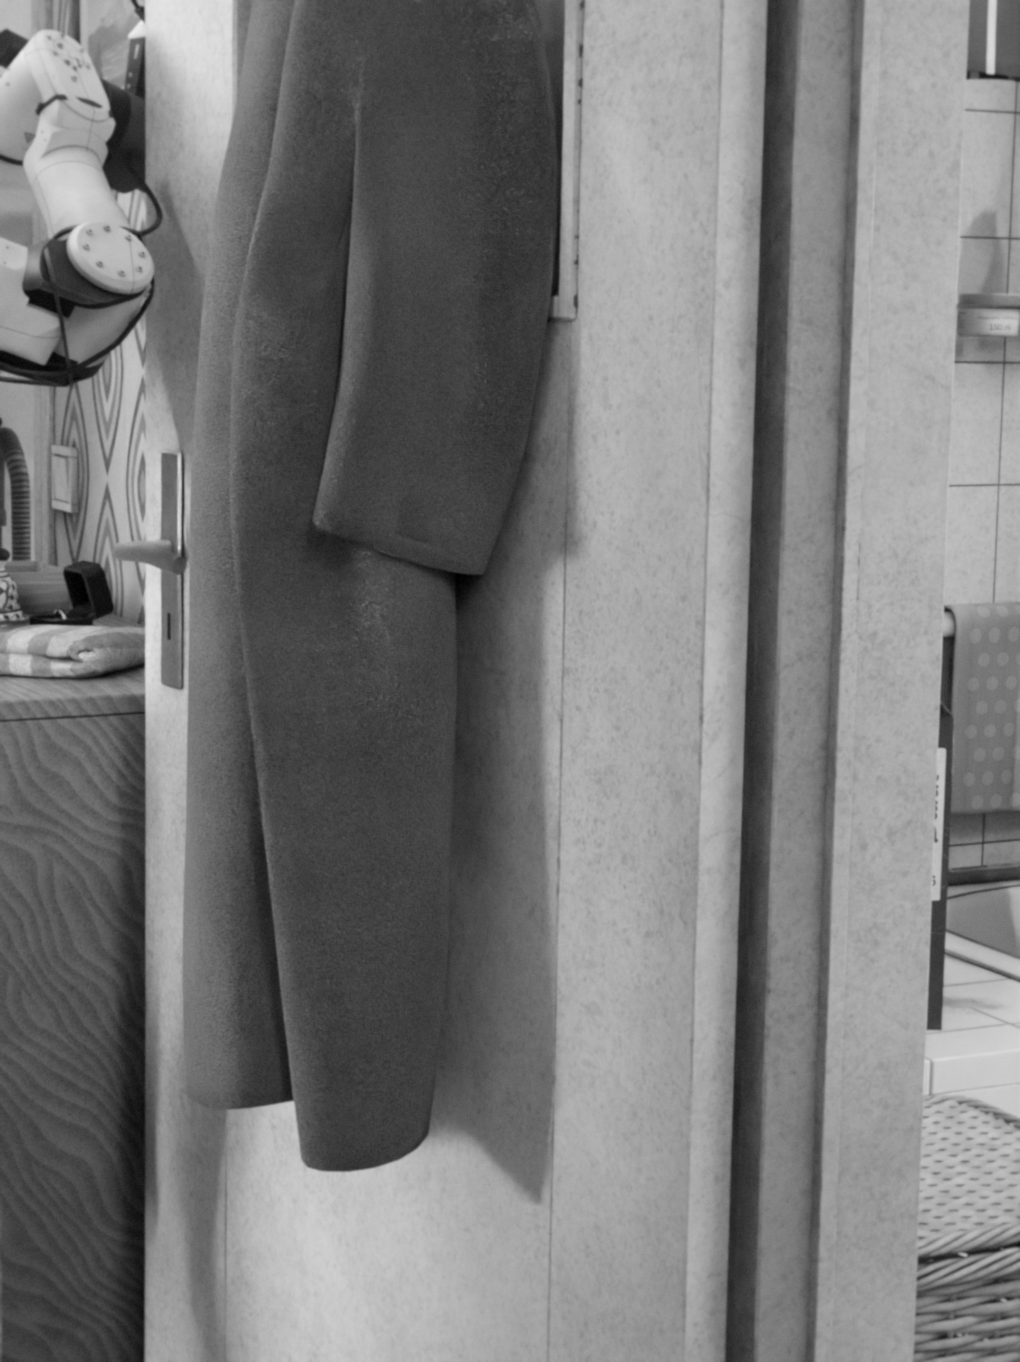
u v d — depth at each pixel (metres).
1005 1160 2.382
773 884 1.939
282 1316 2.461
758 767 1.946
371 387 2.004
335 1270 2.376
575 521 2.009
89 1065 2.680
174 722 2.564
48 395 3.464
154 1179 2.660
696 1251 1.959
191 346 2.489
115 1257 2.720
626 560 1.960
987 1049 2.675
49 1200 2.681
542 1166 2.098
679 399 1.897
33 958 2.640
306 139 2.013
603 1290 2.041
